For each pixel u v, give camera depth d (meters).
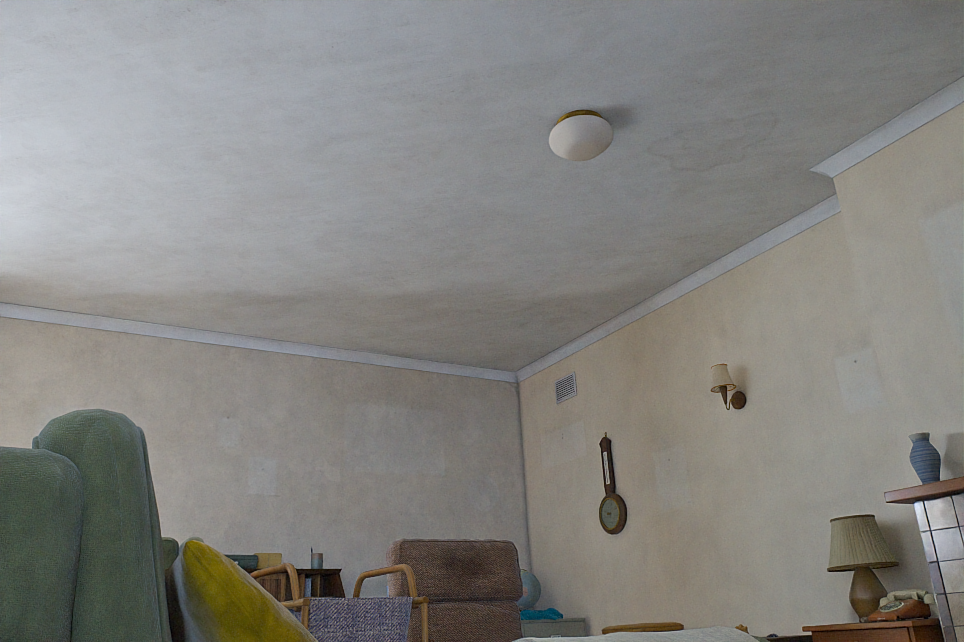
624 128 3.180
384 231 3.881
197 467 4.703
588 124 2.996
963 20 2.677
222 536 4.638
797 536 3.726
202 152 3.187
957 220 2.964
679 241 4.137
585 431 5.276
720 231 4.054
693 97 3.013
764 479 3.943
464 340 5.355
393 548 3.175
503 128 3.141
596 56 2.771
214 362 4.975
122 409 4.605
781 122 3.190
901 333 3.098
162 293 4.419
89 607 0.645
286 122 3.034
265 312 4.742
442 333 5.212
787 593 3.726
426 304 4.750
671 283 4.638
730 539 4.074
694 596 4.229
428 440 5.541
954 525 2.682
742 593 3.955
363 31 2.601
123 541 0.675
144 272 4.164
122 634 0.649
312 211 3.667
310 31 2.588
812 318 3.834
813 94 3.027
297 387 5.194
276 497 4.876
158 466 4.595
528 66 2.803
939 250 3.010
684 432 4.476
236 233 3.824
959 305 2.912
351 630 1.506
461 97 2.947
